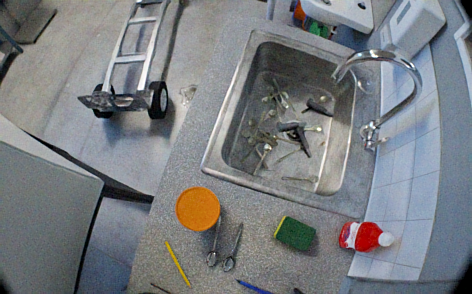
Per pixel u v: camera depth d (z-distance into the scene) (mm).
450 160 327
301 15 1739
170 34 1871
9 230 336
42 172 444
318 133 864
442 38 381
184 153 669
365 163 657
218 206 543
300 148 841
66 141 1617
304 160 837
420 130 457
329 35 1882
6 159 319
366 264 506
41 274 455
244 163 835
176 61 1791
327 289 559
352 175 648
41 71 1820
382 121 562
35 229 435
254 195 638
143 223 1465
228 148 783
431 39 435
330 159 782
